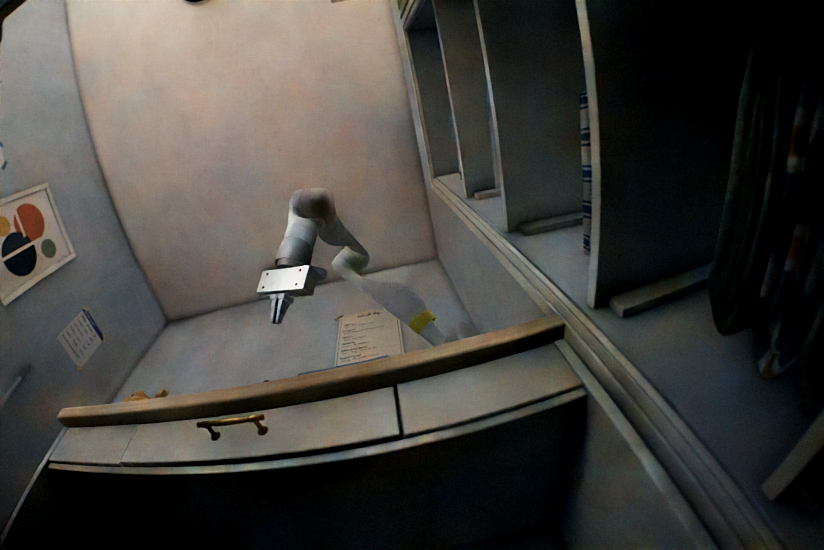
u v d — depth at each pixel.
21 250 0.906
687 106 0.357
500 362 0.517
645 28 0.305
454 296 1.733
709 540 0.199
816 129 0.138
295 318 1.816
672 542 0.240
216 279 1.999
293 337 1.650
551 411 0.432
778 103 0.173
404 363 0.510
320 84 1.615
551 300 0.578
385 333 1.517
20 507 0.268
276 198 1.850
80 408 0.485
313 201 0.726
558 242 0.714
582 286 0.548
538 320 0.540
